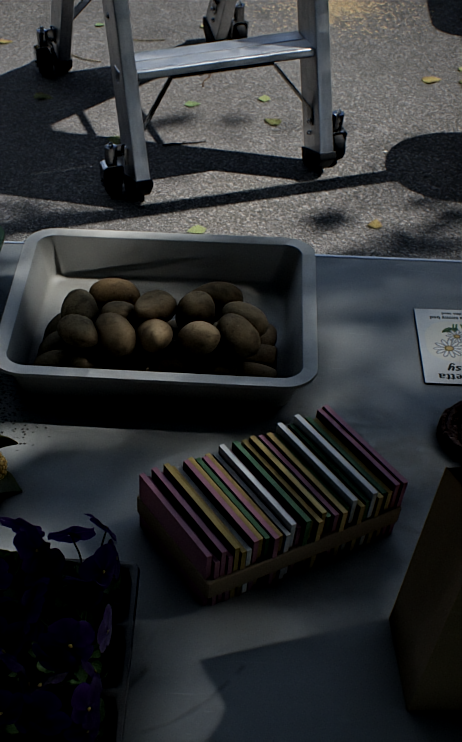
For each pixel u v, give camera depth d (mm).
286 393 917
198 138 2521
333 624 789
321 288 1064
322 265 1090
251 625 789
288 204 2327
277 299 1046
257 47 2246
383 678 757
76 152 2484
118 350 921
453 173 2404
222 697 748
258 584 815
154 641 781
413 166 2425
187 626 790
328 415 844
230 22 2733
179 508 788
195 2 3027
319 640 780
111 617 672
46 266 1057
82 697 626
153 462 904
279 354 990
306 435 838
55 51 2728
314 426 843
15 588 734
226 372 930
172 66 2193
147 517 827
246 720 736
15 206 2335
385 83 2692
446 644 664
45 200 2349
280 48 2241
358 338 1011
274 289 1055
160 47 2841
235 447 823
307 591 810
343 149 2397
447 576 676
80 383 927
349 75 2722
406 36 2867
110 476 894
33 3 3036
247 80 2711
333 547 815
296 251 1025
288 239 1033
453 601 632
